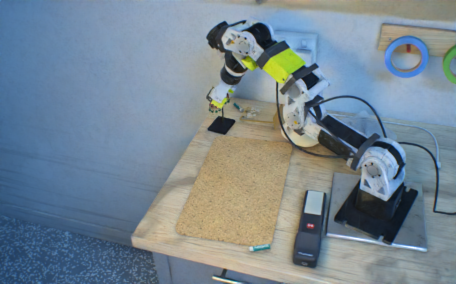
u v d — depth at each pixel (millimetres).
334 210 1018
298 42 1239
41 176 2044
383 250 936
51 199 2128
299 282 910
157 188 1844
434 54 1160
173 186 1119
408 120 1289
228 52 1048
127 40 1457
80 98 1677
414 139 1220
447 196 1047
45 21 1515
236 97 1455
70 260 2088
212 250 957
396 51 1187
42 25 1529
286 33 1252
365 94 1308
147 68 1498
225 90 1136
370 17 1174
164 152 1708
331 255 932
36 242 2182
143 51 1463
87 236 2198
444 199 1040
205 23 1334
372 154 919
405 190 1055
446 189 1065
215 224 1008
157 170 1780
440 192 1058
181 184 1123
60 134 1832
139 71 1516
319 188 1089
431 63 1195
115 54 1505
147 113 1617
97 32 1475
